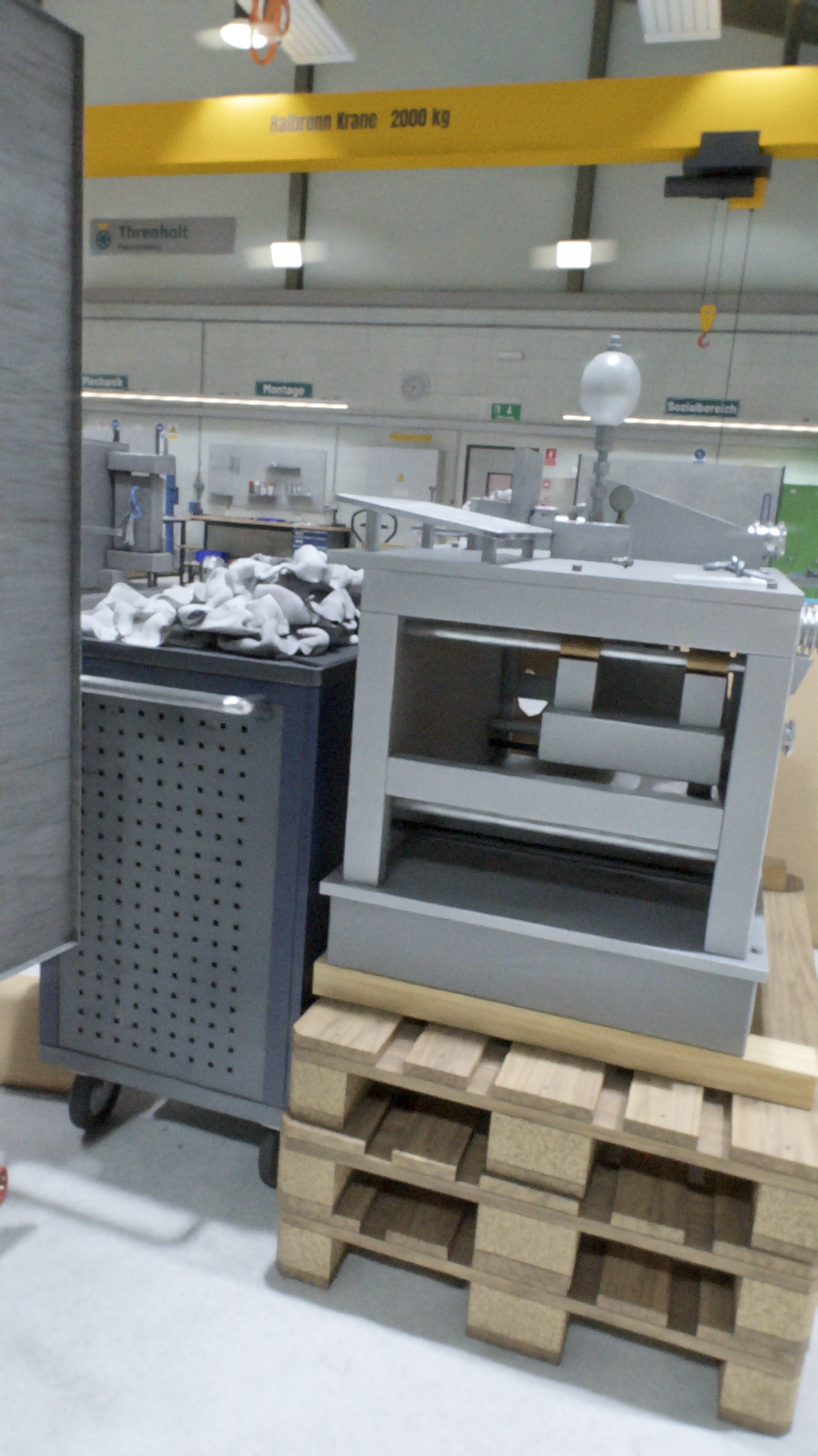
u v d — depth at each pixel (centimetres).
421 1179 147.6
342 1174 156.6
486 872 167.4
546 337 1282.0
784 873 226.7
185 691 151.2
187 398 1399.4
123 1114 198.6
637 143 1062.5
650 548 208.7
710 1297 144.0
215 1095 173.1
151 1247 164.5
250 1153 189.8
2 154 124.6
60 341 137.7
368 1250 167.5
